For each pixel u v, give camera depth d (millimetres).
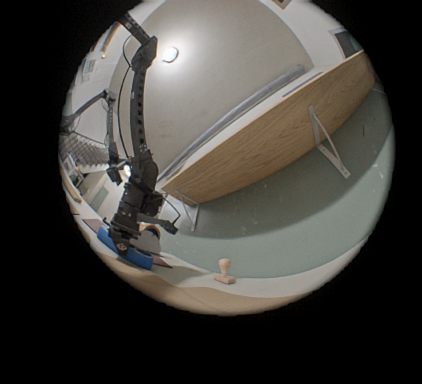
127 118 1391
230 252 212
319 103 199
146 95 1185
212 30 688
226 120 1293
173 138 1639
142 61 154
